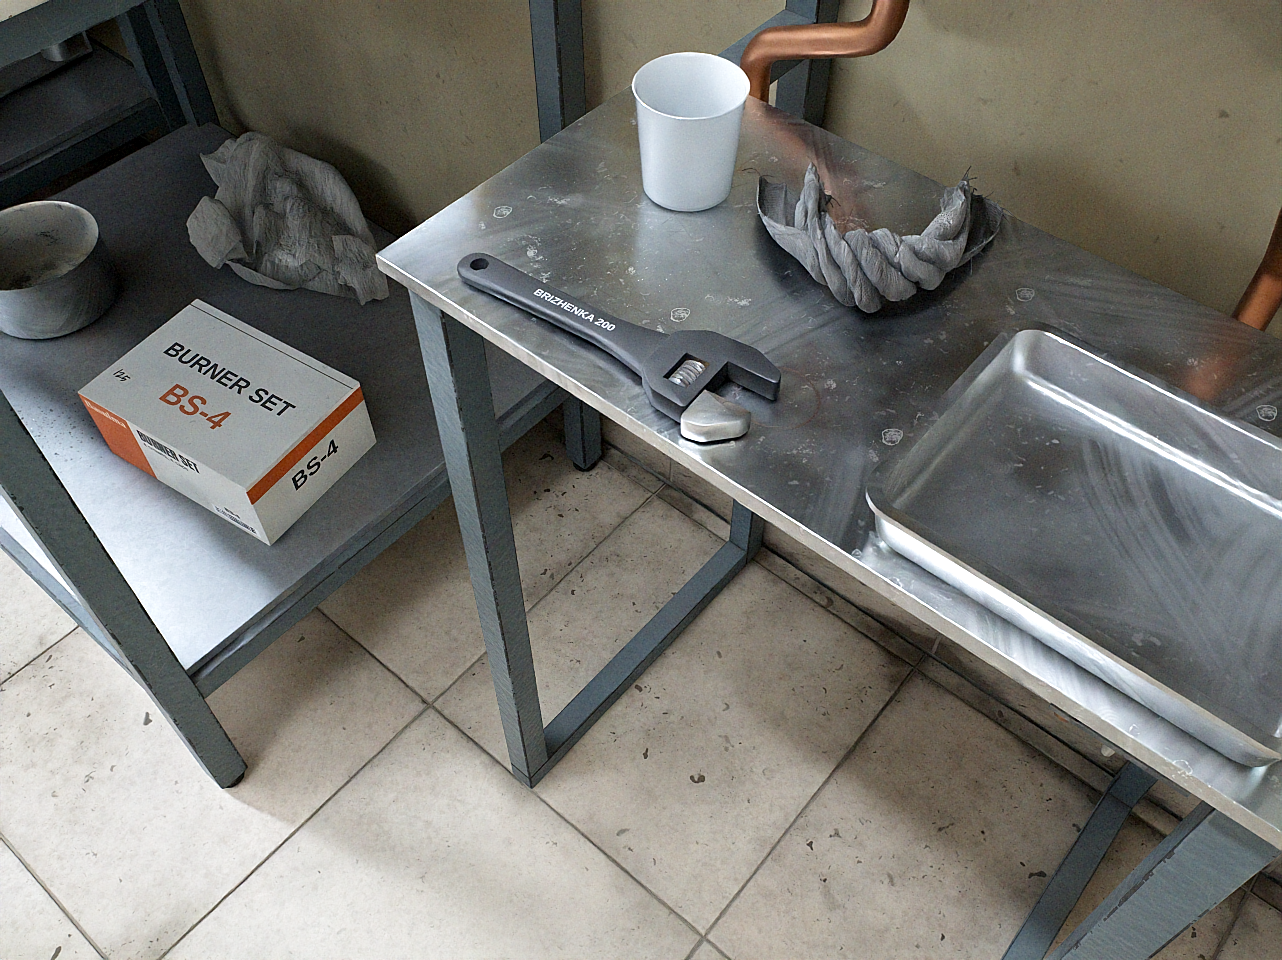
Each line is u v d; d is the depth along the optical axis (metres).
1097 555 0.526
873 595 1.344
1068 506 0.544
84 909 1.157
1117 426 0.573
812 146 0.729
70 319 1.355
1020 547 0.529
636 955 1.129
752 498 0.555
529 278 0.637
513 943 1.136
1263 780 0.462
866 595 1.354
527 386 1.319
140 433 1.160
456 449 0.789
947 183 0.907
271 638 1.149
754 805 1.225
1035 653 0.499
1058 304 0.637
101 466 1.245
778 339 0.620
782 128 0.741
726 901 1.162
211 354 1.212
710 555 1.428
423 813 1.220
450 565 1.419
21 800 1.229
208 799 1.230
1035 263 0.659
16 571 1.413
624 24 1.036
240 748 1.266
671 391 0.576
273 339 1.227
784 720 1.287
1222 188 0.761
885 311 0.634
